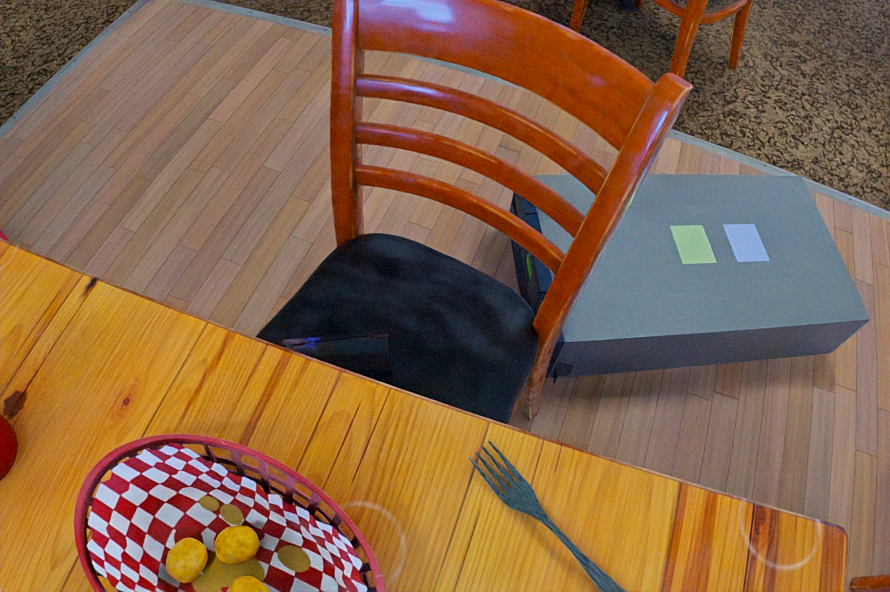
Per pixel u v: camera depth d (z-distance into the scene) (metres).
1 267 0.535
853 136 1.917
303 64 1.865
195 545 0.403
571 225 0.757
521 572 0.434
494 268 1.499
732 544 0.453
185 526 0.427
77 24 1.941
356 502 0.453
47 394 0.473
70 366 0.489
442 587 0.424
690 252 1.350
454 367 0.825
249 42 1.914
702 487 0.478
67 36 1.902
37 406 0.467
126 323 0.516
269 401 0.490
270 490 0.438
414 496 0.459
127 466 0.400
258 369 0.504
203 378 0.496
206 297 1.394
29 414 0.462
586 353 1.259
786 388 1.379
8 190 1.523
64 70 1.796
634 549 0.448
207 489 0.435
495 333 0.859
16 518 0.416
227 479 0.424
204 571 0.411
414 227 1.547
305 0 2.061
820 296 1.315
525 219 1.370
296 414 0.486
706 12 2.237
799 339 1.334
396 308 0.867
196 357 0.505
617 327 1.231
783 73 2.068
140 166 1.596
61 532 0.416
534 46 0.678
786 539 0.456
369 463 0.470
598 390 1.345
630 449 1.275
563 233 1.349
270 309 1.391
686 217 1.406
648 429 1.302
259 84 1.802
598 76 0.649
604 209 0.699
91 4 2.011
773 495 1.236
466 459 0.478
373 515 0.449
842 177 1.796
